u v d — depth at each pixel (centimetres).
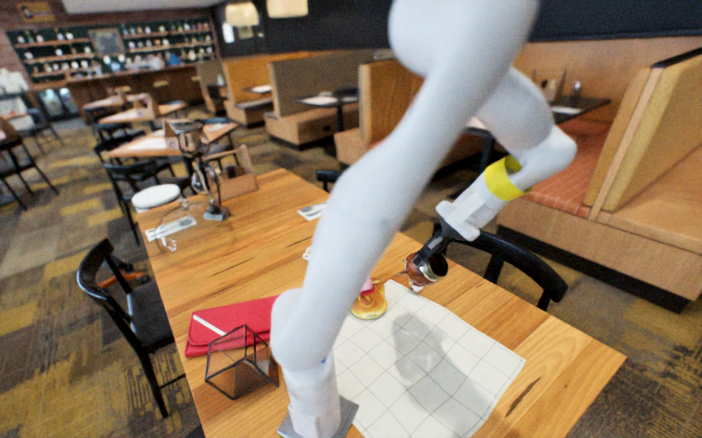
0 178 343.3
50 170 496.9
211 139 270.5
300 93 463.5
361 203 32.4
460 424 61.2
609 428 122.5
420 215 272.7
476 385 67.3
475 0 23.0
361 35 530.4
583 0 289.3
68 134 736.0
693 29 235.3
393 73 295.9
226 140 552.2
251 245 122.6
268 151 473.5
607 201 169.5
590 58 291.9
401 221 34.5
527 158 48.5
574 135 286.2
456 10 23.8
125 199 253.8
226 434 63.8
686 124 176.3
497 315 82.7
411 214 275.6
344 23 553.0
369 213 32.5
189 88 896.9
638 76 142.5
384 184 31.0
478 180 56.9
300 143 449.4
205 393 71.8
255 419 65.8
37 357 179.2
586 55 293.6
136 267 246.2
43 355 180.0
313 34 636.5
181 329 89.0
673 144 179.8
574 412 61.2
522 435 58.7
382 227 33.4
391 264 104.7
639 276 170.1
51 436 140.3
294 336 41.5
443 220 63.9
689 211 166.3
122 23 935.5
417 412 63.9
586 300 176.8
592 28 291.3
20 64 856.5
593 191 173.2
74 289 229.8
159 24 984.0
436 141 29.1
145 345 122.7
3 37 820.2
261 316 85.9
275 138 508.8
